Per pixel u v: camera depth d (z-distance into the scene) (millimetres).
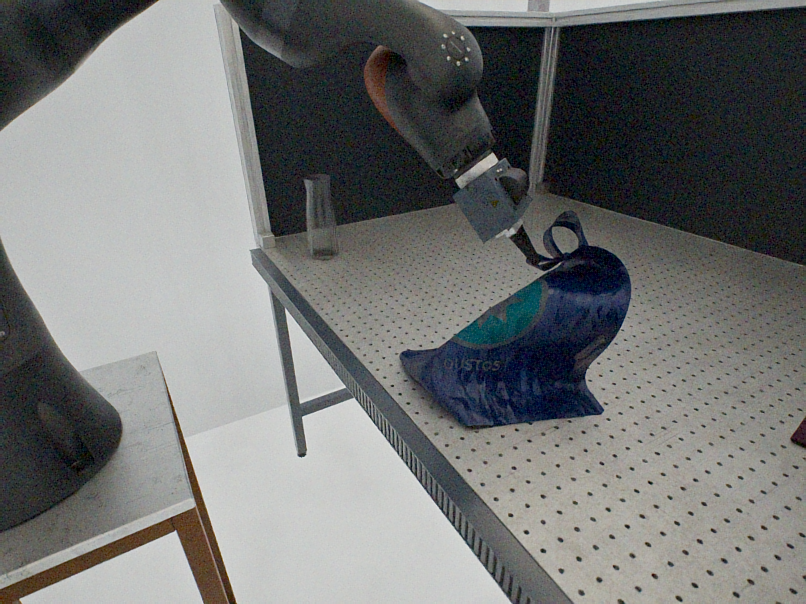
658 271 1110
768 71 1084
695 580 461
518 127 1655
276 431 1846
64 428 553
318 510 1519
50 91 513
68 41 482
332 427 1860
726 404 689
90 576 1339
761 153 1137
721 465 591
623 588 456
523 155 1718
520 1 1739
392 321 927
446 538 1421
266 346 1829
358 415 1919
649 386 730
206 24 1318
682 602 443
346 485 1606
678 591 452
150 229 1465
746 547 491
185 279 1578
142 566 1363
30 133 1235
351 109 1336
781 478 569
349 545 1408
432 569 1336
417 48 554
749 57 1109
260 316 1764
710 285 1040
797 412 671
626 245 1263
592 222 1441
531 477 578
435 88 574
